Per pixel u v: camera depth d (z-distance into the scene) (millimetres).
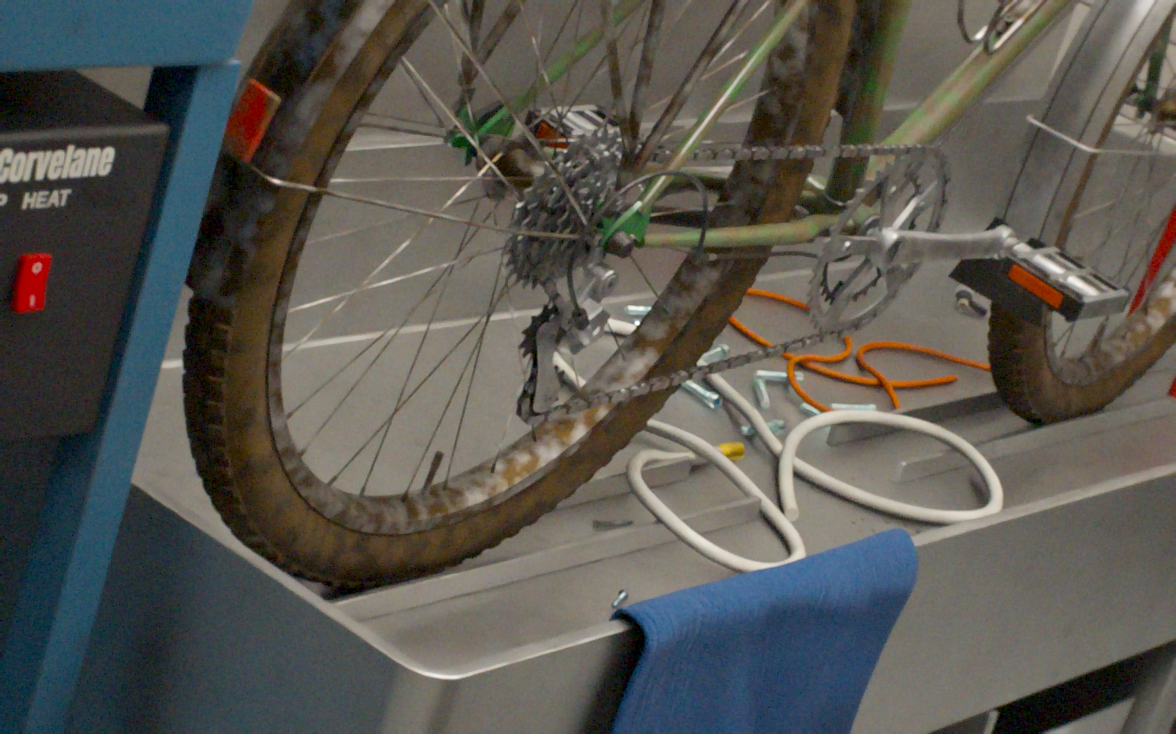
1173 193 3681
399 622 2349
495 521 2451
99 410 1877
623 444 2538
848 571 2197
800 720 2223
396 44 2032
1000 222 2899
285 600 1909
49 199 1755
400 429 2699
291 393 2700
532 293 3071
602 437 2515
